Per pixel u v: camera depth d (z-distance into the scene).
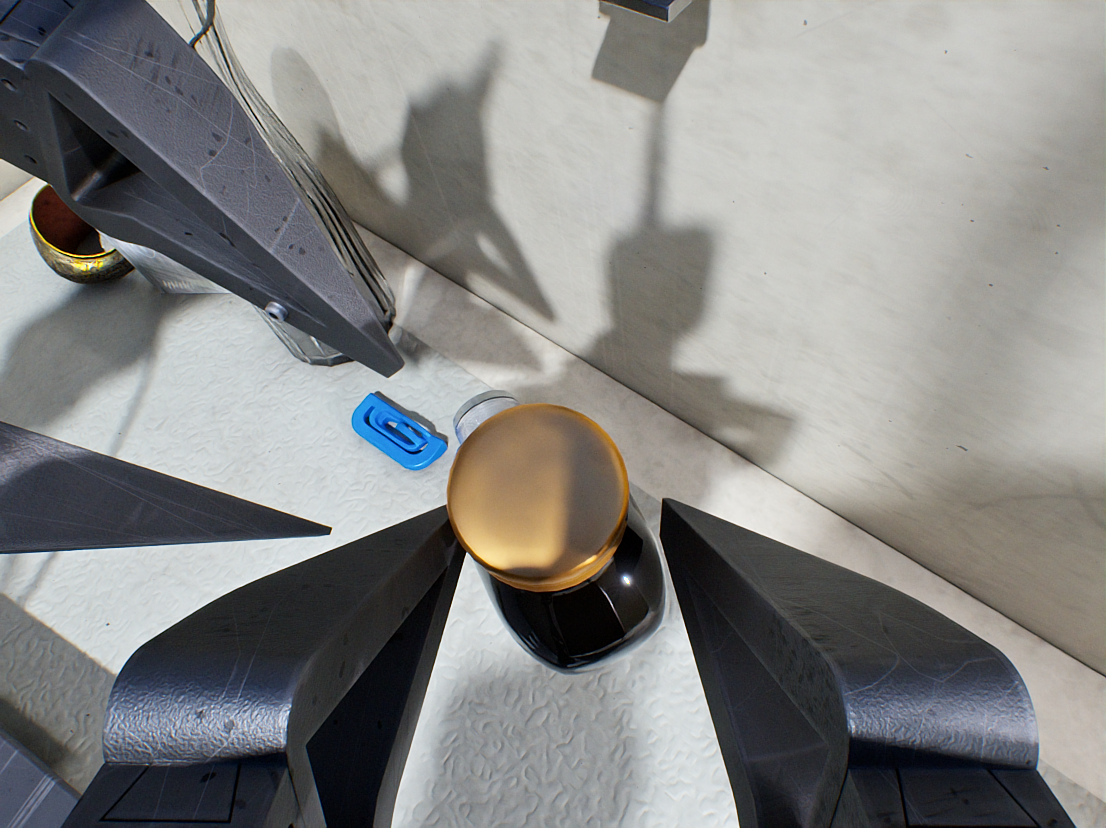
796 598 0.087
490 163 0.313
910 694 0.068
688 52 0.195
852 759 0.067
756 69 0.184
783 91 0.184
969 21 0.142
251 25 0.370
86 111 0.105
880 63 0.161
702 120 0.210
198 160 0.113
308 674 0.072
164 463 0.421
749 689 0.108
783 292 0.246
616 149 0.247
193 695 0.069
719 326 0.290
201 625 0.078
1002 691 0.068
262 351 0.454
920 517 0.299
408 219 0.432
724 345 0.299
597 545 0.108
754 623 0.091
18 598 0.391
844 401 0.271
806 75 0.176
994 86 0.148
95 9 0.103
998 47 0.142
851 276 0.218
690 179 0.234
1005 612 0.312
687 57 0.196
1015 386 0.208
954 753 0.067
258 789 0.066
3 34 0.102
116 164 0.141
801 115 0.186
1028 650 0.305
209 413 0.435
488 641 0.340
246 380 0.444
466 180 0.341
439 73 0.286
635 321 0.336
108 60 0.103
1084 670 0.298
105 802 0.065
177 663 0.071
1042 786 0.066
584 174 0.272
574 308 0.370
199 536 0.112
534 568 0.107
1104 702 0.292
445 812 0.307
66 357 0.477
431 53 0.279
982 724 0.067
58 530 0.097
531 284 0.384
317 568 0.098
